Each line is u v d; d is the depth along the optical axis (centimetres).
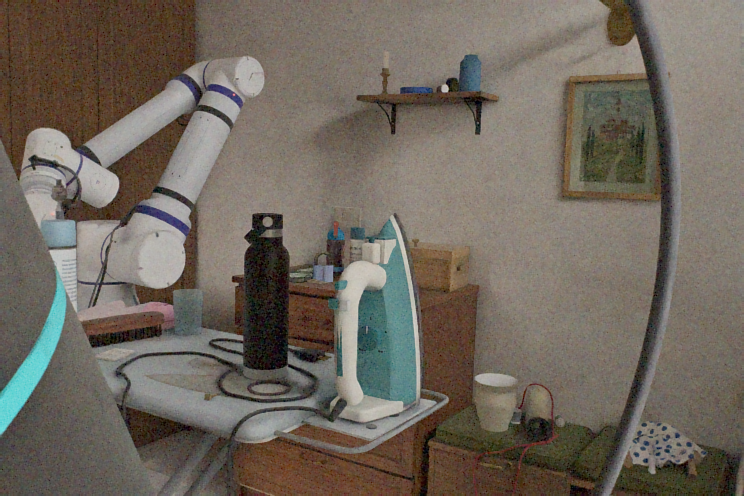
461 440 212.0
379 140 264.8
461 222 249.4
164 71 295.9
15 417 7.7
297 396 104.0
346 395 98.3
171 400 102.4
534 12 229.5
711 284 207.6
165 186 196.3
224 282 313.7
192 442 315.7
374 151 266.4
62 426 8.5
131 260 185.7
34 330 8.3
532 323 238.2
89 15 263.8
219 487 272.4
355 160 271.3
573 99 223.4
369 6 262.5
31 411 7.9
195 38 311.5
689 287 210.9
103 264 188.6
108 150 194.4
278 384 111.4
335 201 277.9
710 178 205.5
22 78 244.0
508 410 212.6
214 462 130.1
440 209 253.4
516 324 241.3
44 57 250.3
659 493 182.3
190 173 198.5
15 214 8.5
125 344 133.1
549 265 233.4
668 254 18.5
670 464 192.8
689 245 210.0
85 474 8.9
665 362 216.3
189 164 198.7
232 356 126.9
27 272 8.4
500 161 239.8
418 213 258.3
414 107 255.8
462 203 248.6
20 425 7.7
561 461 196.8
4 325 7.7
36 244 9.1
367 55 264.7
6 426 7.5
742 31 198.2
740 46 198.8
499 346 245.3
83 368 9.6
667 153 17.5
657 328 19.2
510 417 214.6
